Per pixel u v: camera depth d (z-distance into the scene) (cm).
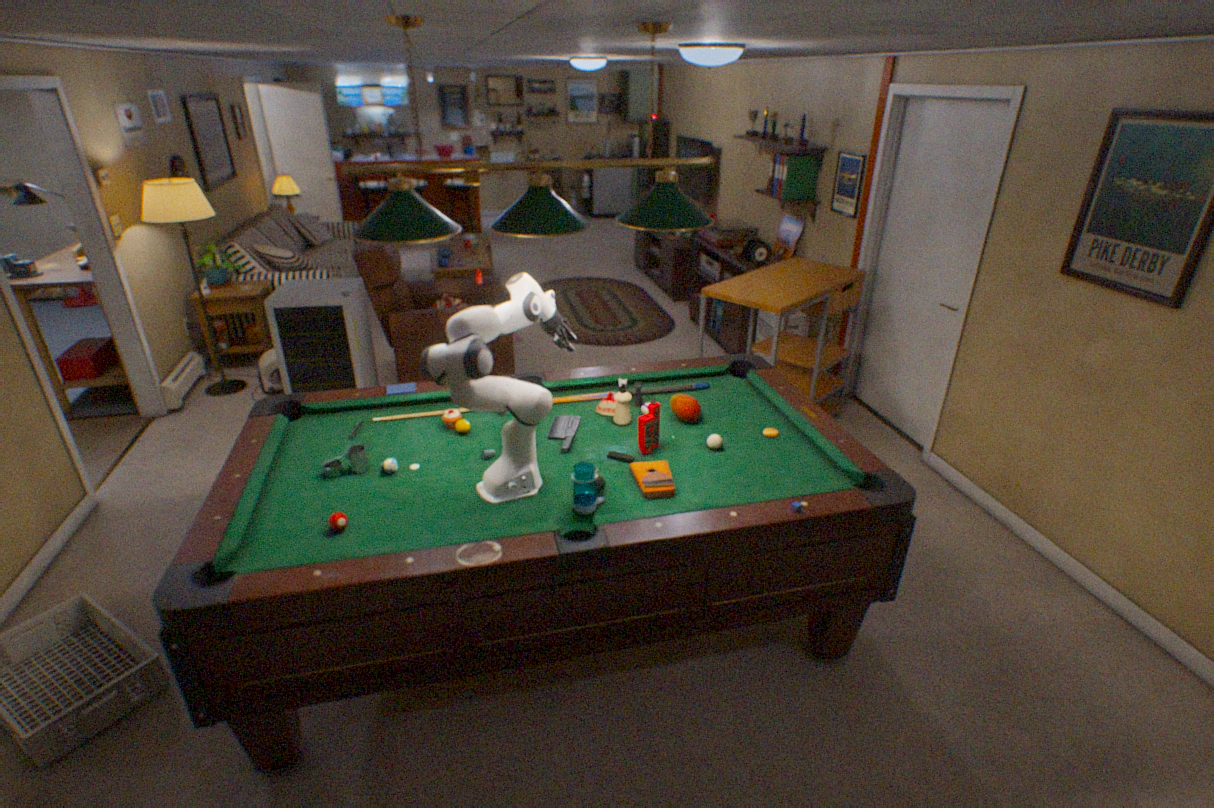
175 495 358.2
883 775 216.8
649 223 211.3
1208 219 234.6
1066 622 278.5
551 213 204.6
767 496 219.3
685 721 234.7
